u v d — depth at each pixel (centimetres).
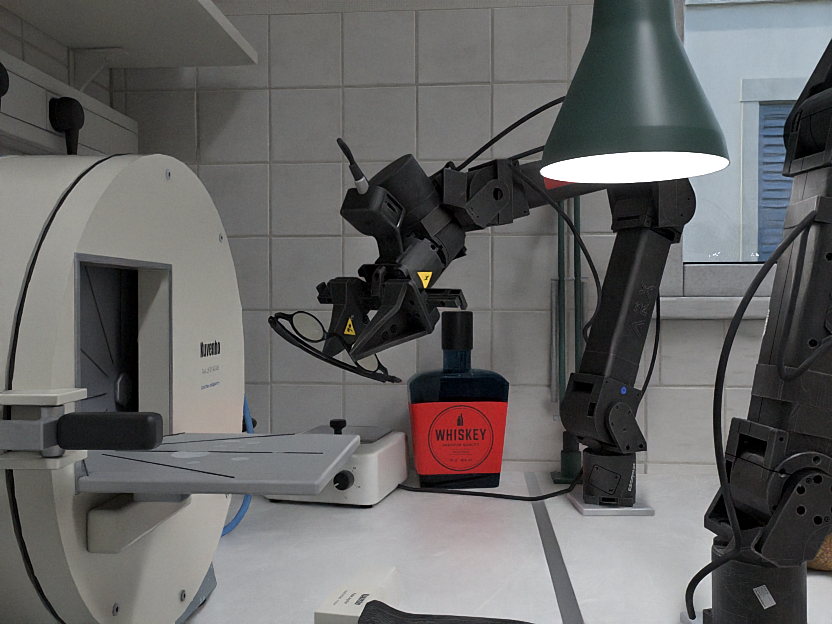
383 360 115.2
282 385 116.5
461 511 92.0
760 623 53.7
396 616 53.5
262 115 116.3
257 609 63.0
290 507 94.0
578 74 63.9
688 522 87.7
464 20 113.8
